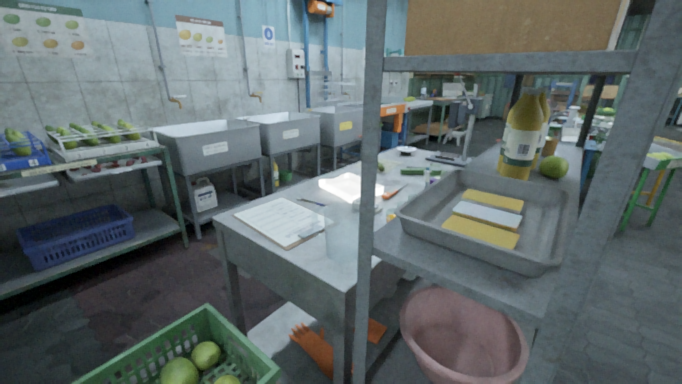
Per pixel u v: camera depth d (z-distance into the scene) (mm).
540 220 690
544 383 438
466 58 380
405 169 1455
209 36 2566
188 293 1782
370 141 508
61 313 1625
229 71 2788
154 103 2360
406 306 860
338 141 3366
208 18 2527
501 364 785
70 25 1881
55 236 1928
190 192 2186
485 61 368
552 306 399
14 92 1765
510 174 908
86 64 1987
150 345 804
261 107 3166
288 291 852
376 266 773
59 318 1592
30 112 1837
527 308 433
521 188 806
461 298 925
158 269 1995
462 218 662
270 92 3211
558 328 402
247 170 3221
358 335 688
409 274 1660
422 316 921
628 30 6796
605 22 316
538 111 835
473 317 907
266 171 3434
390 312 1398
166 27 2299
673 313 1675
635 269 2053
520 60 345
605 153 319
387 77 5014
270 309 1669
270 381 710
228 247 1024
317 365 1141
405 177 1424
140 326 1548
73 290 1796
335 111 3924
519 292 464
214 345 884
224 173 3008
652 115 289
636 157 305
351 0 3865
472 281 488
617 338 1511
